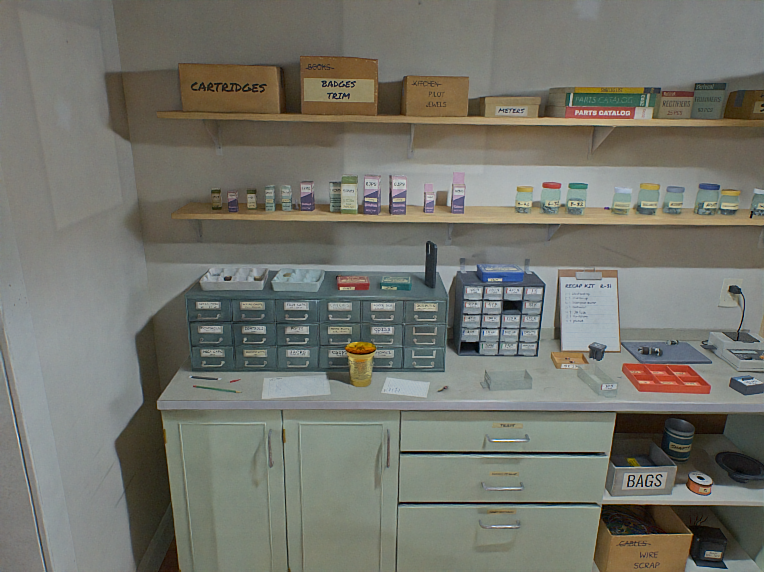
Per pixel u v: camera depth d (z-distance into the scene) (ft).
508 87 6.468
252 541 6.450
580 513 6.432
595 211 6.660
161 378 7.522
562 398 5.959
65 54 5.175
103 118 5.900
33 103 4.688
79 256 5.425
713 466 7.191
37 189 4.742
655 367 6.564
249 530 6.401
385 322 6.279
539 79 6.449
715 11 6.277
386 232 6.967
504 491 6.317
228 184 6.739
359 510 6.353
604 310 7.114
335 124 6.550
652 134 6.672
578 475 6.271
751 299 7.359
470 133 6.618
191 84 5.690
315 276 6.712
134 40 6.229
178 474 6.146
